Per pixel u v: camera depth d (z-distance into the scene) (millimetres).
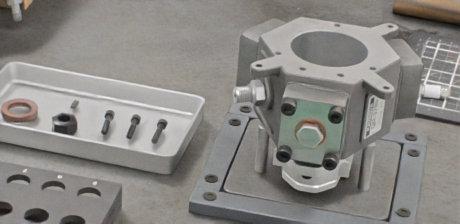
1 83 1203
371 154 1067
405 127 1207
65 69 1258
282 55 1035
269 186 1081
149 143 1147
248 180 1087
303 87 1007
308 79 1008
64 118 1151
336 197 1074
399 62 1045
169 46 1316
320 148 1009
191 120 1188
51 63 1266
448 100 1252
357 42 1072
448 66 1315
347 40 1079
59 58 1277
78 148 1113
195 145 1152
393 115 1076
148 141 1150
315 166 1029
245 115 1182
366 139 1050
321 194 1077
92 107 1195
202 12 1391
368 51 1053
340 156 1019
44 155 1120
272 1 1428
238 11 1400
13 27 1329
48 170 1056
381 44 1065
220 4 1412
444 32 1392
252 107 1195
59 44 1303
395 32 1092
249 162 1112
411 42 1356
